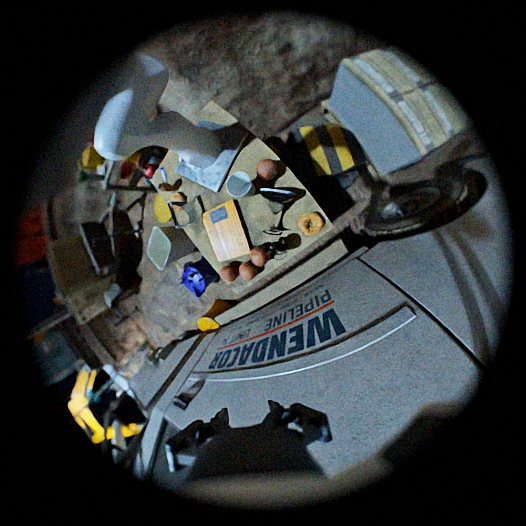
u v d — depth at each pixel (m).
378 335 0.253
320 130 0.666
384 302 0.318
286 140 0.972
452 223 0.229
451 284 0.161
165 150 0.982
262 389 0.342
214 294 1.702
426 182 0.509
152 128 0.173
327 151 0.713
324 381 0.256
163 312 2.219
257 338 0.652
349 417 0.140
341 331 0.362
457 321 0.107
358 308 0.385
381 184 0.896
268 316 0.789
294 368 0.350
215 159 0.419
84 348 1.598
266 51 0.309
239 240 0.507
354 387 0.193
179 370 0.846
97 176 0.515
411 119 0.281
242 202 0.478
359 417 0.128
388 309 0.289
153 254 1.162
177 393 0.541
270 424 0.062
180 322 2.159
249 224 0.500
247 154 0.415
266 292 1.045
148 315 2.500
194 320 2.018
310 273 0.920
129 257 2.000
